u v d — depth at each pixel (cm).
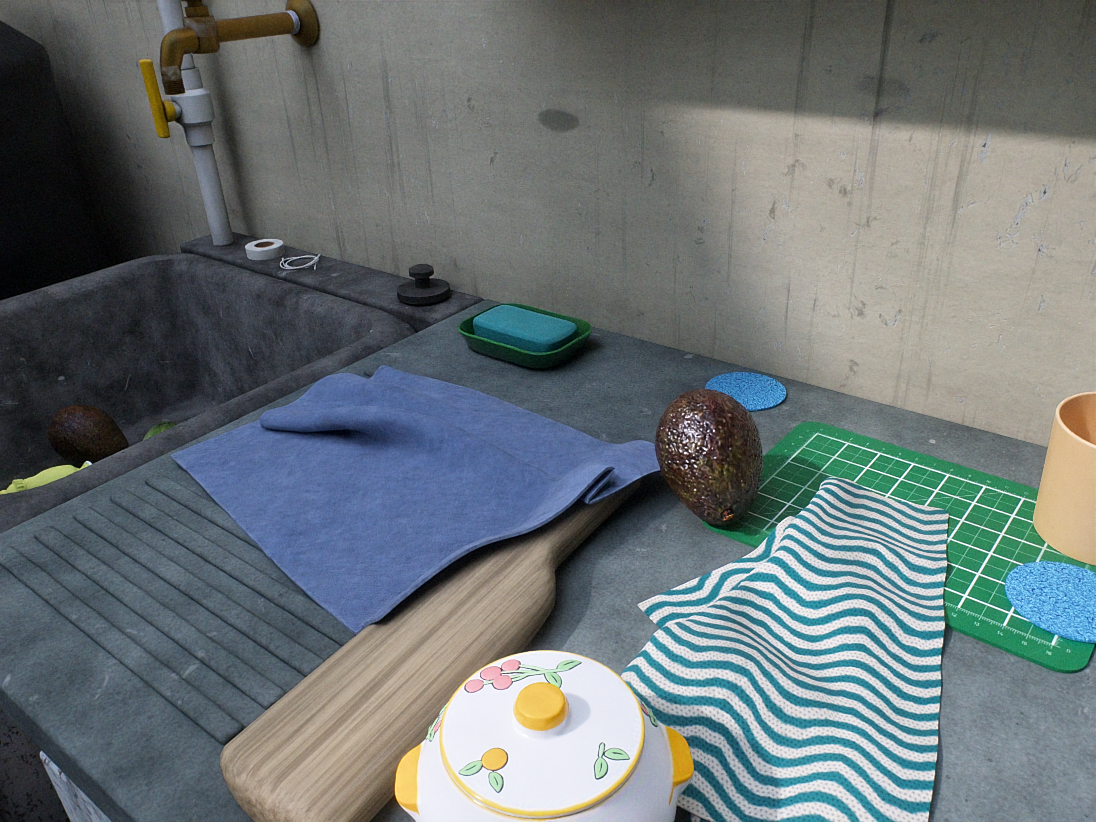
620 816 33.8
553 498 57.8
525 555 52.9
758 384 77.3
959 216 64.8
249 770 39.9
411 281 100.4
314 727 41.9
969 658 48.5
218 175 115.1
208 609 54.1
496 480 63.1
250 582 55.8
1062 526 54.8
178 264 114.6
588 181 83.8
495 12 82.3
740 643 47.4
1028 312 64.6
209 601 54.3
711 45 70.9
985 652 48.8
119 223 145.7
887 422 71.2
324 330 99.1
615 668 48.8
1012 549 56.2
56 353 107.0
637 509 61.9
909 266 68.5
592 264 87.6
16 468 106.4
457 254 98.9
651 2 72.5
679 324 84.2
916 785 40.9
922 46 61.6
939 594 52.5
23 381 104.7
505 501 61.8
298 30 97.7
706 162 75.4
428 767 36.4
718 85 72.0
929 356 70.5
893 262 69.2
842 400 74.7
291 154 110.1
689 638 46.9
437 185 96.4
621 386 78.5
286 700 43.6
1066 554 55.3
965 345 68.4
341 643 51.0
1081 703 45.5
